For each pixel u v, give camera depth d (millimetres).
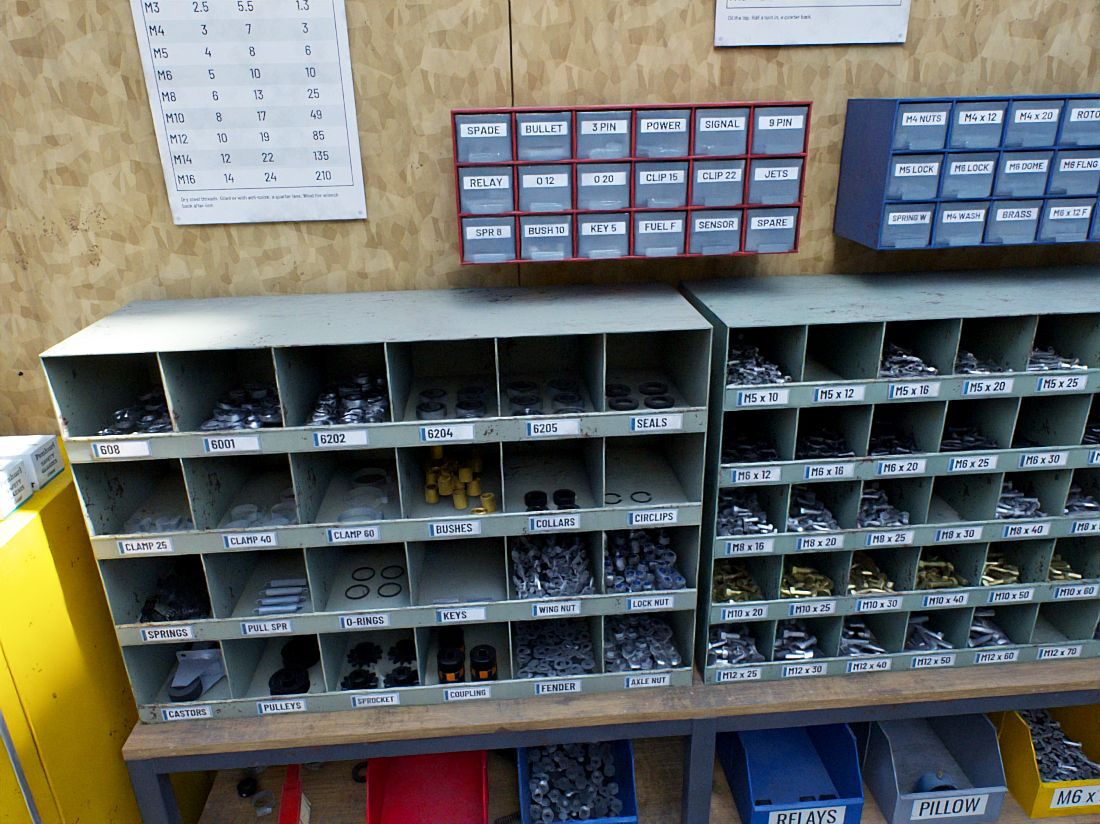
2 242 1230
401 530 1136
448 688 1248
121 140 1188
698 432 1151
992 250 1355
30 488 1131
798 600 1233
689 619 1267
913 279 1291
